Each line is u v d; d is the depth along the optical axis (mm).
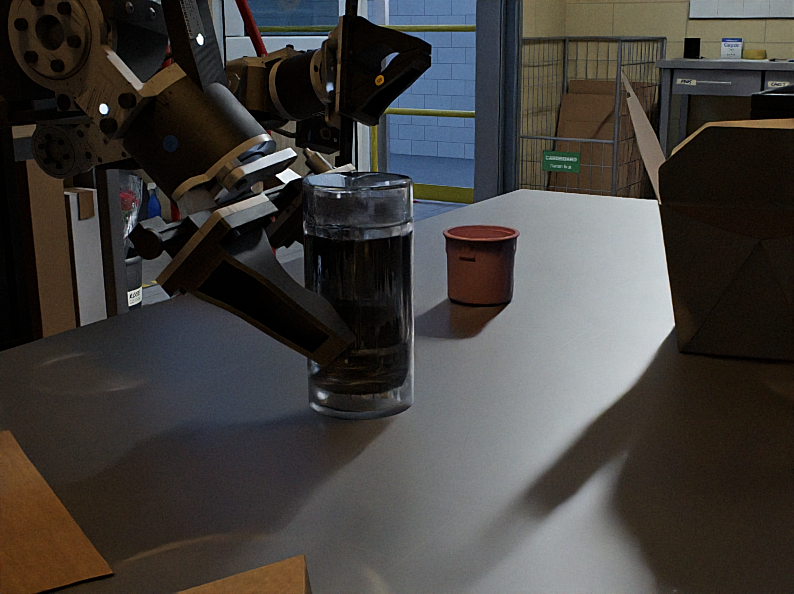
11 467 423
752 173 509
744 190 520
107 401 500
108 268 2348
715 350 561
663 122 5101
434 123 13497
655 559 349
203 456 436
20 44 475
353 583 336
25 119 519
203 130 467
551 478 413
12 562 347
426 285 718
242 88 928
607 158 5491
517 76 5056
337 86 864
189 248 430
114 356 568
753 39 5162
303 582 240
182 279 435
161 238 413
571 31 5656
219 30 5320
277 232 521
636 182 5423
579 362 553
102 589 333
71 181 2919
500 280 660
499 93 5100
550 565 346
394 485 407
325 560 351
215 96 477
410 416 479
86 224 2827
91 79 469
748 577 337
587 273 749
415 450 441
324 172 513
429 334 605
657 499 393
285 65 904
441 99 13363
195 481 412
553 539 364
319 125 1018
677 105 5439
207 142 467
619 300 676
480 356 564
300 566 248
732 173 512
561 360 557
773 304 543
